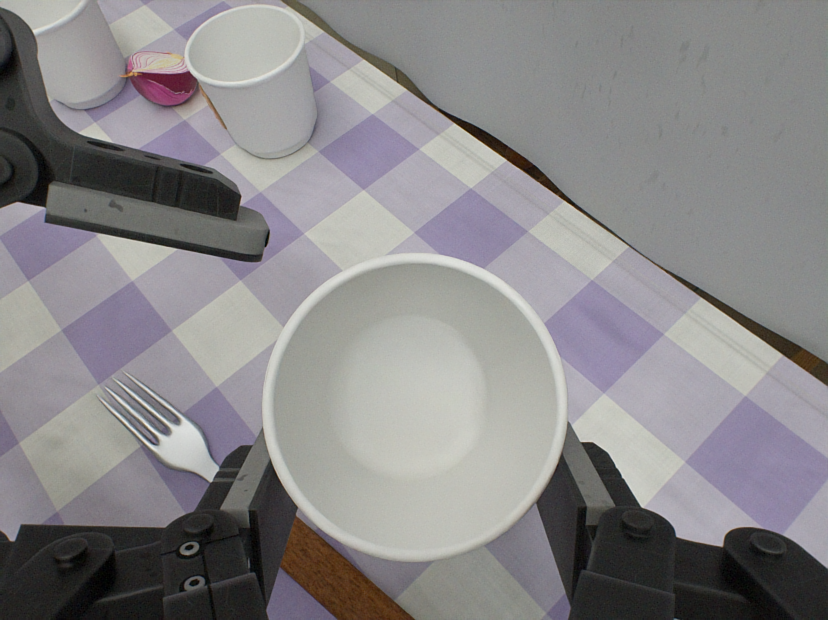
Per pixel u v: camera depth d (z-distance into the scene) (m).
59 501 0.263
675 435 0.253
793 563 0.093
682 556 0.102
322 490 0.131
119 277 0.319
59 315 0.311
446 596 0.231
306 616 0.232
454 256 0.307
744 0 0.184
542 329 0.125
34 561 0.095
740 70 0.199
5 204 0.100
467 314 0.155
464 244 0.310
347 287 0.129
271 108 0.313
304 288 0.306
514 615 0.226
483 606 0.229
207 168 0.123
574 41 0.251
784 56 0.187
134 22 0.427
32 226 0.342
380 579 0.236
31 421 0.283
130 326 0.304
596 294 0.289
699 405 0.258
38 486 0.267
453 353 0.178
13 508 0.264
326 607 0.221
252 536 0.111
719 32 0.196
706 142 0.227
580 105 0.269
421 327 0.178
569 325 0.282
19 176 0.099
